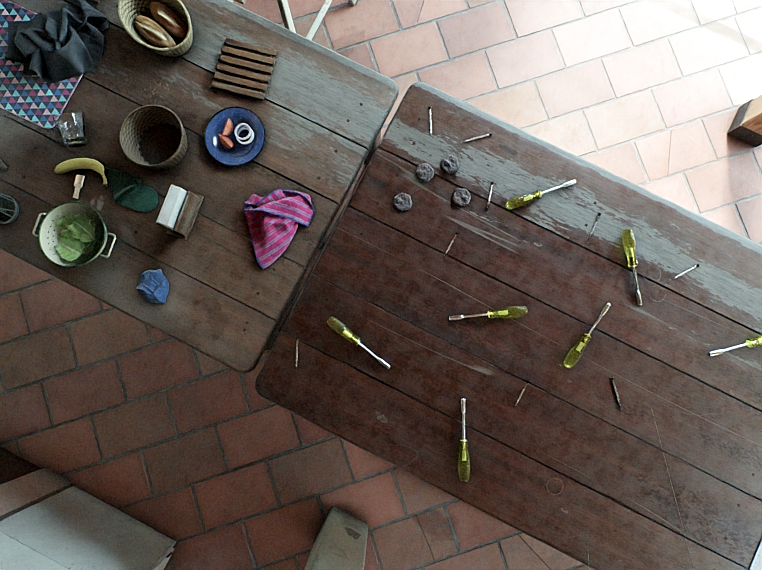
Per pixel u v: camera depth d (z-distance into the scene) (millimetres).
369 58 2384
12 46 1568
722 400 1451
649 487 1428
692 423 1445
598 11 2407
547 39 2393
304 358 1464
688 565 1408
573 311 1477
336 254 1493
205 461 2204
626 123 2353
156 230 1516
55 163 1537
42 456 2206
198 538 2173
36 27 1550
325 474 2198
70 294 2276
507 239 1498
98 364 2245
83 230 1445
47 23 1531
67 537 1862
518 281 1486
